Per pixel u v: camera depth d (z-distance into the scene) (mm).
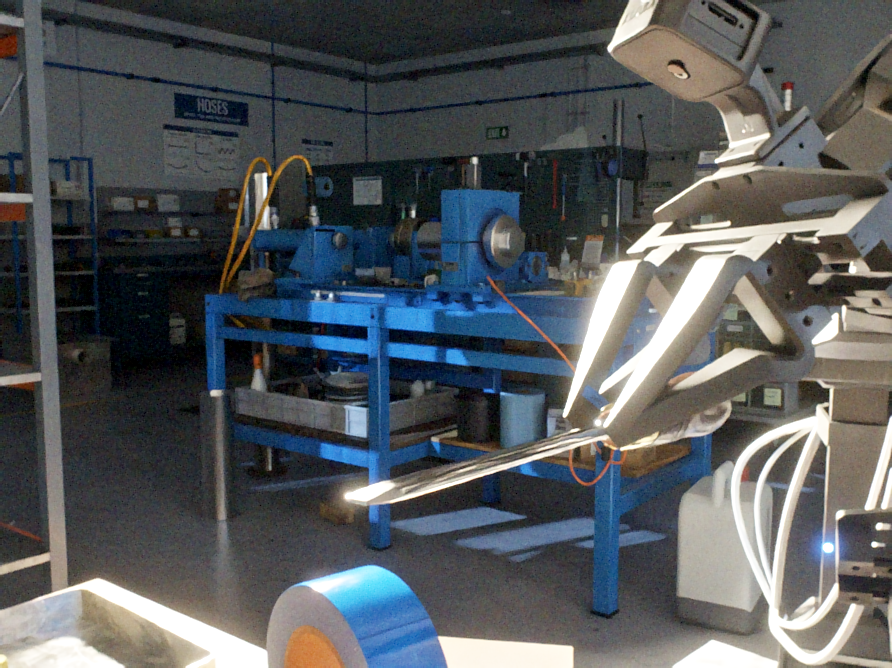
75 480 4389
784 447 813
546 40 9319
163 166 8600
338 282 3640
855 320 574
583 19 8485
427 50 9891
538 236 6165
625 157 5907
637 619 2807
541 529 3662
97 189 8066
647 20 337
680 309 328
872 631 739
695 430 396
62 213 7841
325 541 3519
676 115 8521
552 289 3451
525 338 2919
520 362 2949
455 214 3133
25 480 4389
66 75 7784
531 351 5567
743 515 2649
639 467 3089
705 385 329
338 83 10332
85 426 5620
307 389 3944
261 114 9486
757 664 1060
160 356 8048
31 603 747
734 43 339
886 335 588
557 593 3010
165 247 8678
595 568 2830
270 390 3897
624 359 5297
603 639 2668
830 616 751
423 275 3765
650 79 377
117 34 8133
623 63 373
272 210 3917
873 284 306
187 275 8214
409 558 3334
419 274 3907
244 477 4443
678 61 351
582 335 2788
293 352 6976
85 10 7879
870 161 367
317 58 10052
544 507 3957
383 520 3410
